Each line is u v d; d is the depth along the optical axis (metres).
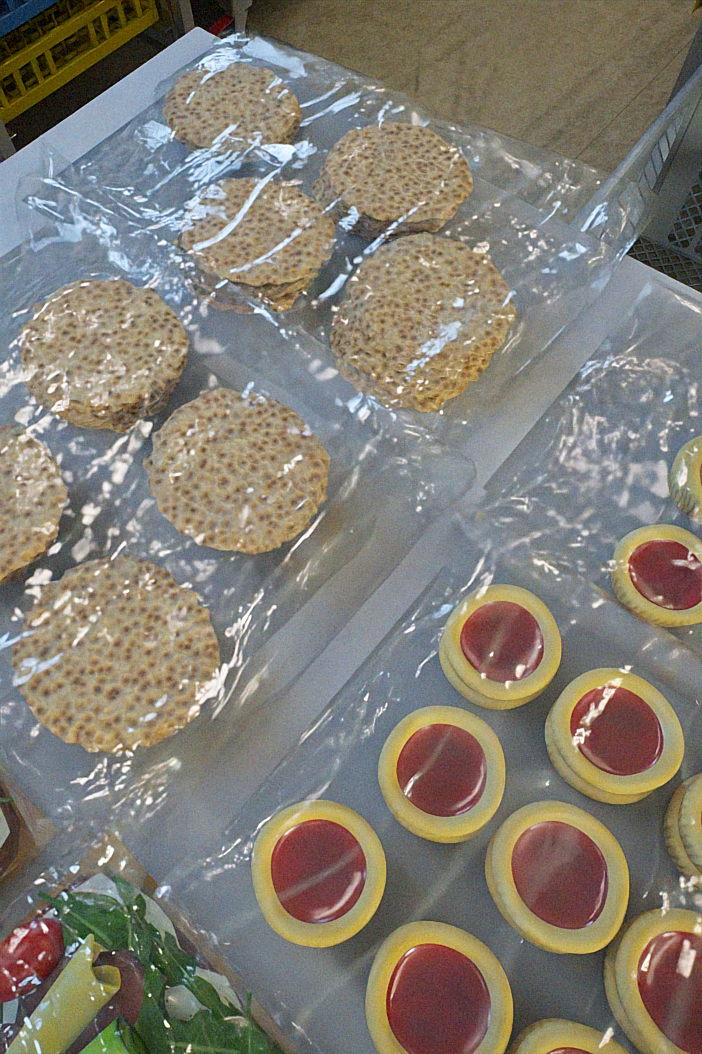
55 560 0.395
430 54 2.033
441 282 0.426
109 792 0.343
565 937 0.284
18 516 0.366
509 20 2.087
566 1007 0.304
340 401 0.436
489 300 0.420
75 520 0.405
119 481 0.415
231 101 0.512
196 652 0.339
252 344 0.456
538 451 0.418
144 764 0.348
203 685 0.333
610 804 0.337
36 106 1.970
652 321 0.456
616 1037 0.300
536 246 0.485
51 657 0.339
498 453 0.418
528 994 0.306
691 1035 0.276
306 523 0.393
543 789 0.340
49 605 0.350
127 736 0.323
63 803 0.342
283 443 0.376
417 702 0.358
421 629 0.374
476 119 1.917
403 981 0.283
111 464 0.420
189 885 0.326
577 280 0.472
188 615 0.346
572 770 0.323
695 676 0.361
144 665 0.337
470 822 0.301
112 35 1.721
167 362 0.406
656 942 0.287
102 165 0.527
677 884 0.323
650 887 0.322
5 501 0.370
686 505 0.379
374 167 0.475
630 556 0.375
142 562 0.360
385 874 0.296
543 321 0.458
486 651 0.339
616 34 2.048
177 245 0.457
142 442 0.426
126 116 0.549
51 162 0.529
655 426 0.424
